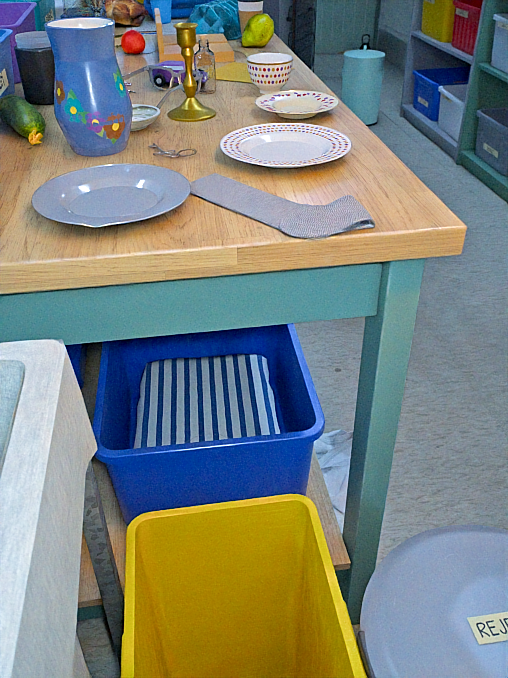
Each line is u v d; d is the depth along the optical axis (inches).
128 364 56.41
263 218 28.40
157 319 30.62
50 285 26.36
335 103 41.69
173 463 41.60
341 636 26.56
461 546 28.46
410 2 190.42
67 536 21.71
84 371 60.92
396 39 202.68
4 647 14.71
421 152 136.21
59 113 34.63
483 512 56.63
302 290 30.92
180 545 32.88
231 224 28.25
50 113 43.41
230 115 42.47
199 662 39.35
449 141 132.59
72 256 25.91
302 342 78.65
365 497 39.42
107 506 47.87
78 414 25.63
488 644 24.34
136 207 29.47
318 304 31.54
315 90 47.61
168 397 51.13
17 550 16.79
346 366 74.49
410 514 56.54
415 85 150.19
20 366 23.99
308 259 27.50
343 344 78.17
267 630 38.52
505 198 113.85
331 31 219.76
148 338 55.66
